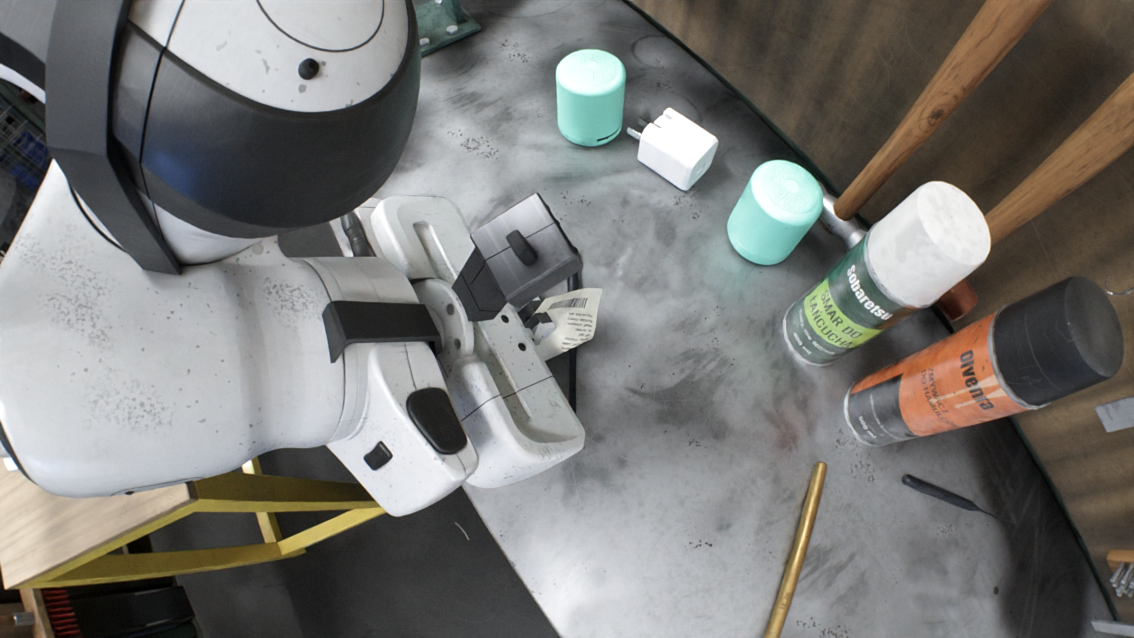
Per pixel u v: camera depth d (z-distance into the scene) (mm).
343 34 88
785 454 362
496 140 473
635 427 371
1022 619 293
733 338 397
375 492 212
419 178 456
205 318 132
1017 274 289
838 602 317
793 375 385
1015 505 335
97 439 98
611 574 331
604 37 533
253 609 1004
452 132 478
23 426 80
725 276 418
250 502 462
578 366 389
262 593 1023
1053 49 183
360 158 108
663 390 382
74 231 108
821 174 462
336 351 166
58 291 97
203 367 127
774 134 479
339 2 85
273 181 90
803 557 322
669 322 402
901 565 324
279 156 87
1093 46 159
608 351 393
